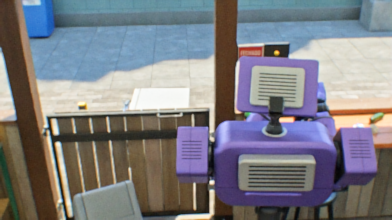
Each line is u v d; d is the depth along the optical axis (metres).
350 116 3.282
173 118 3.345
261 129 2.012
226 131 2.006
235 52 3.045
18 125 3.203
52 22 7.866
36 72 6.437
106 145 3.417
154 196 3.654
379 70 6.399
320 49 7.124
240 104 2.013
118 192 2.759
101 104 5.576
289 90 1.968
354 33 7.768
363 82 6.070
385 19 7.751
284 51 3.095
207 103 5.574
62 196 3.568
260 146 1.915
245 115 3.194
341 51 7.045
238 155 1.933
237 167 1.959
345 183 2.044
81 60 6.815
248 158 1.900
